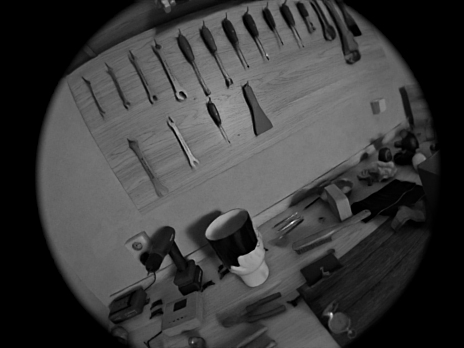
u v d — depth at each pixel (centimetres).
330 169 85.4
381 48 79.3
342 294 37.0
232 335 39.6
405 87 91.6
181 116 62.3
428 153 63.5
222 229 56.9
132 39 53.6
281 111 71.2
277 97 69.8
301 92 71.9
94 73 52.5
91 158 59.4
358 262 42.1
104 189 62.3
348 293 36.5
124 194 64.4
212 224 54.7
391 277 34.0
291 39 67.1
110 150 58.2
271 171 77.7
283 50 67.1
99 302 66.6
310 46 69.6
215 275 62.7
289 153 78.4
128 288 69.0
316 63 71.5
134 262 69.4
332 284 40.5
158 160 62.8
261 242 50.5
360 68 77.5
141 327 52.0
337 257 46.9
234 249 44.7
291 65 69.0
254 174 76.0
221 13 59.1
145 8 45.0
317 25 68.7
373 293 33.3
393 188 57.5
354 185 72.8
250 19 58.7
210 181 71.8
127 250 67.9
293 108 72.2
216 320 45.4
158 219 69.1
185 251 74.0
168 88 59.6
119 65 54.2
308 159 81.3
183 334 44.7
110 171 61.9
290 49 67.8
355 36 74.2
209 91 60.3
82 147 58.0
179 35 55.2
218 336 40.7
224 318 45.1
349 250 46.7
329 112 76.8
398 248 39.1
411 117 94.4
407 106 94.0
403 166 66.4
